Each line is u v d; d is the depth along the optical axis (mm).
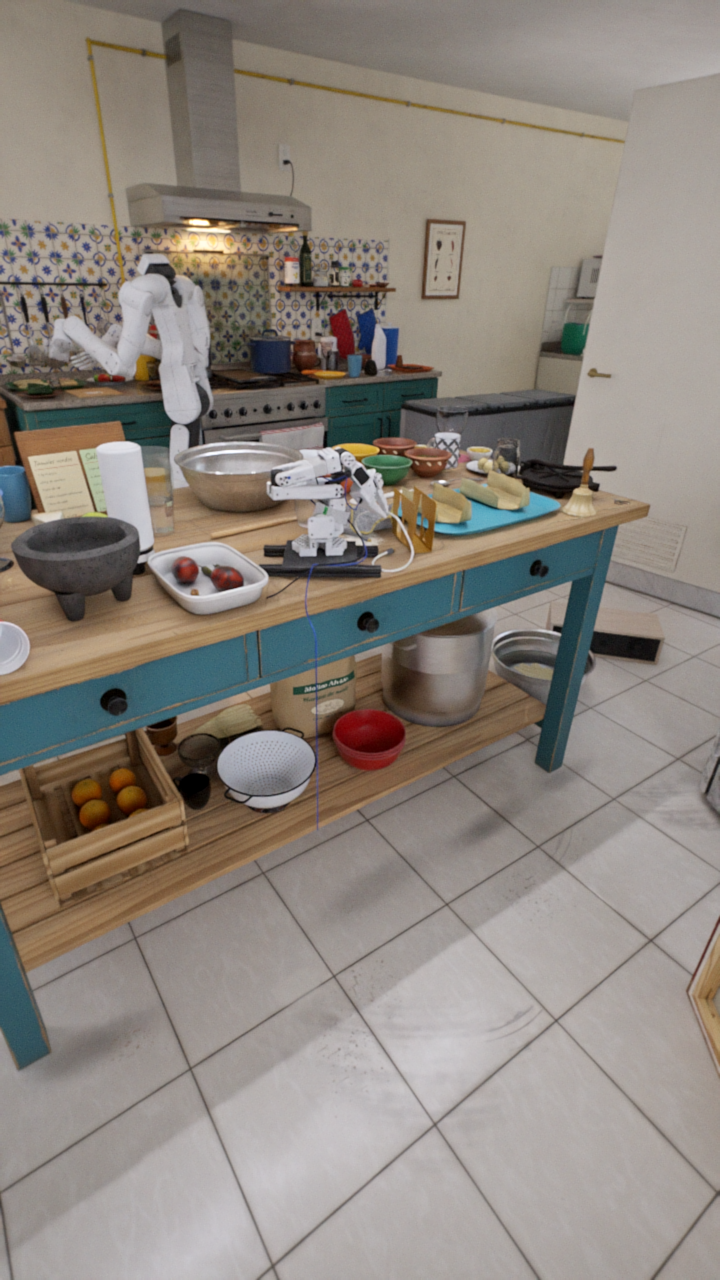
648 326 2887
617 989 1463
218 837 1582
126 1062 1316
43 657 974
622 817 1928
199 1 2801
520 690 2161
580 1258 1069
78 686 1023
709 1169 1177
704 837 1865
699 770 2119
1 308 3137
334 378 3670
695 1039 1372
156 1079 1289
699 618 3079
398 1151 1189
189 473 1531
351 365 3685
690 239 2671
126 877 1471
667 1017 1411
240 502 1553
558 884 1711
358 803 1685
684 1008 1429
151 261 2604
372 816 1916
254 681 1228
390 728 1854
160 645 1030
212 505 1583
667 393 2917
